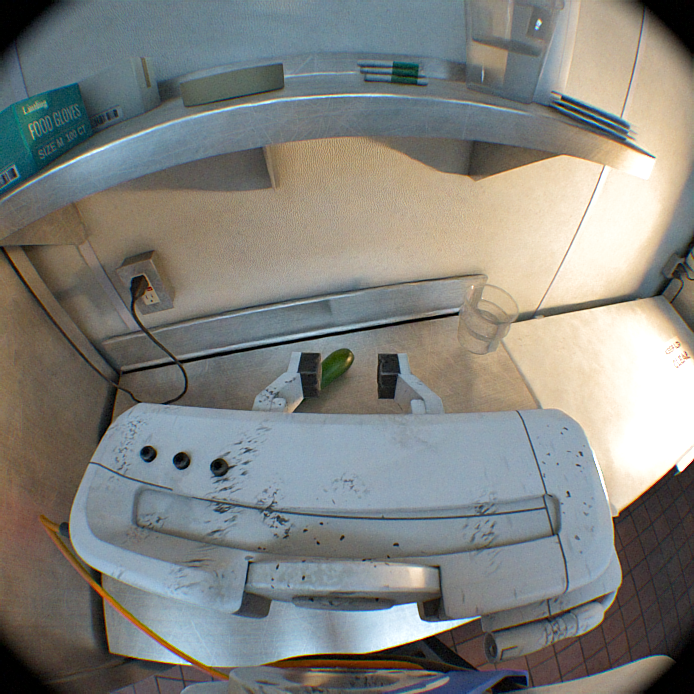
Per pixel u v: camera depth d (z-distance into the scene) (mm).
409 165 506
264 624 381
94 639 287
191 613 378
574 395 678
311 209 543
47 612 225
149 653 310
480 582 65
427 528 82
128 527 73
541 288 874
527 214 636
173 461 92
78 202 387
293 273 651
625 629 728
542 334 807
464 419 111
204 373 698
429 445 102
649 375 702
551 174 551
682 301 921
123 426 103
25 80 181
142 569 57
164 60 272
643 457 548
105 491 79
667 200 632
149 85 246
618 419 623
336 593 63
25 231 272
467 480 91
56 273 469
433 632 369
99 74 187
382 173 512
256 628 375
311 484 92
